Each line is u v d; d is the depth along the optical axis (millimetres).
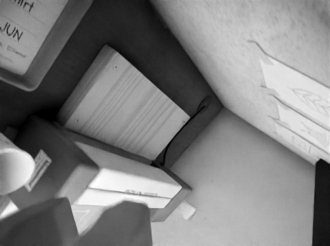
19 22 343
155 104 596
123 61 459
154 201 671
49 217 175
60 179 413
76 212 700
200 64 610
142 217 162
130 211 169
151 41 507
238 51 397
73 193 429
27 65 387
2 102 408
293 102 430
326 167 633
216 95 814
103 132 552
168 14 454
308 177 792
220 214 892
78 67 448
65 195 420
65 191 415
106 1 401
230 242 874
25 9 338
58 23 373
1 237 143
